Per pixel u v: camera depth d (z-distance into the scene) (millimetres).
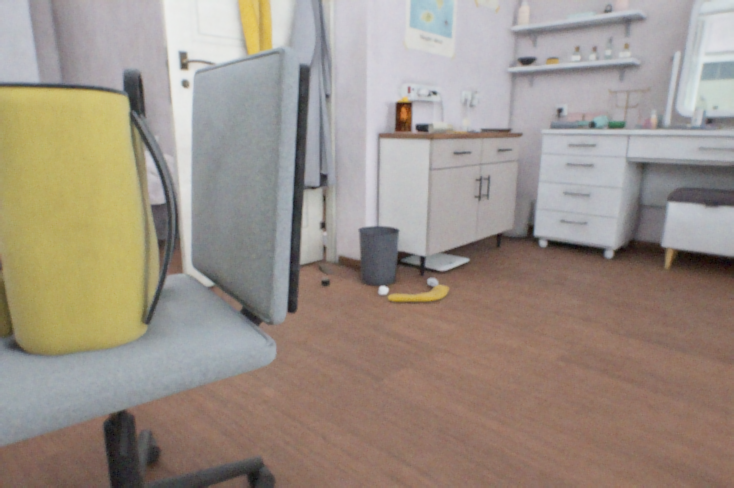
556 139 3010
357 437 1248
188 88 2150
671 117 2989
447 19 2877
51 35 5153
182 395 1437
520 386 1500
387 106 2602
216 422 1308
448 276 2594
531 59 3360
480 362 1650
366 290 2364
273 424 1300
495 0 3245
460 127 3030
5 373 627
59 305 652
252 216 781
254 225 776
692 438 1257
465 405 1395
